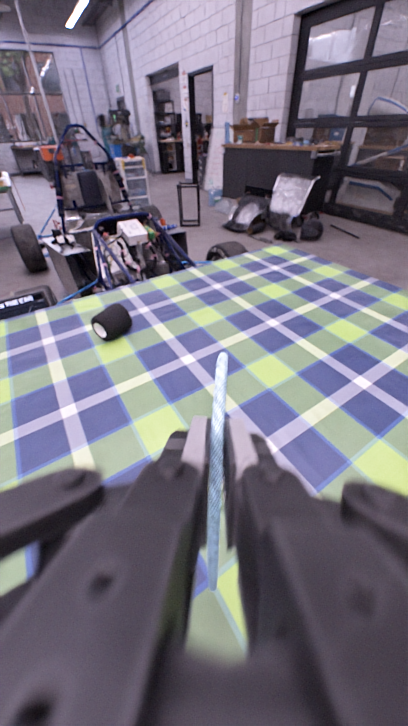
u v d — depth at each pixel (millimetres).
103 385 367
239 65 4612
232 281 605
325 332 448
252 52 4320
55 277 2718
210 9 4710
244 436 77
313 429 306
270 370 382
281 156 3577
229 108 5175
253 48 4278
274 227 3772
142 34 6763
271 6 3791
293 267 657
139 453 288
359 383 358
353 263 2812
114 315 423
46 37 8472
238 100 4897
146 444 296
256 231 3619
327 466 272
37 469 277
